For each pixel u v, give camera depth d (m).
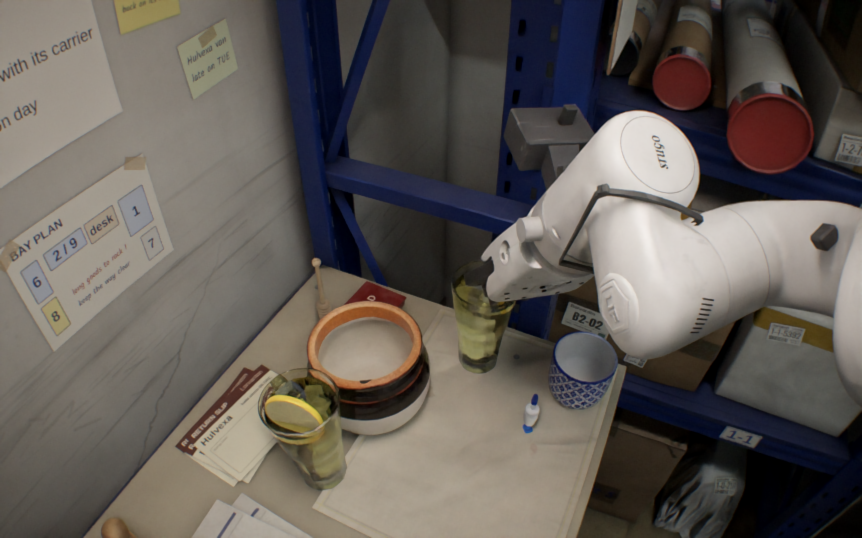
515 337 0.787
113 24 0.502
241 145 0.761
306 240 1.004
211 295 0.797
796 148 0.540
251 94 0.745
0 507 0.509
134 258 0.634
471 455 0.644
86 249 0.561
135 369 0.685
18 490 0.532
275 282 0.949
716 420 0.946
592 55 0.512
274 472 0.623
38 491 0.562
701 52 0.673
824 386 0.841
